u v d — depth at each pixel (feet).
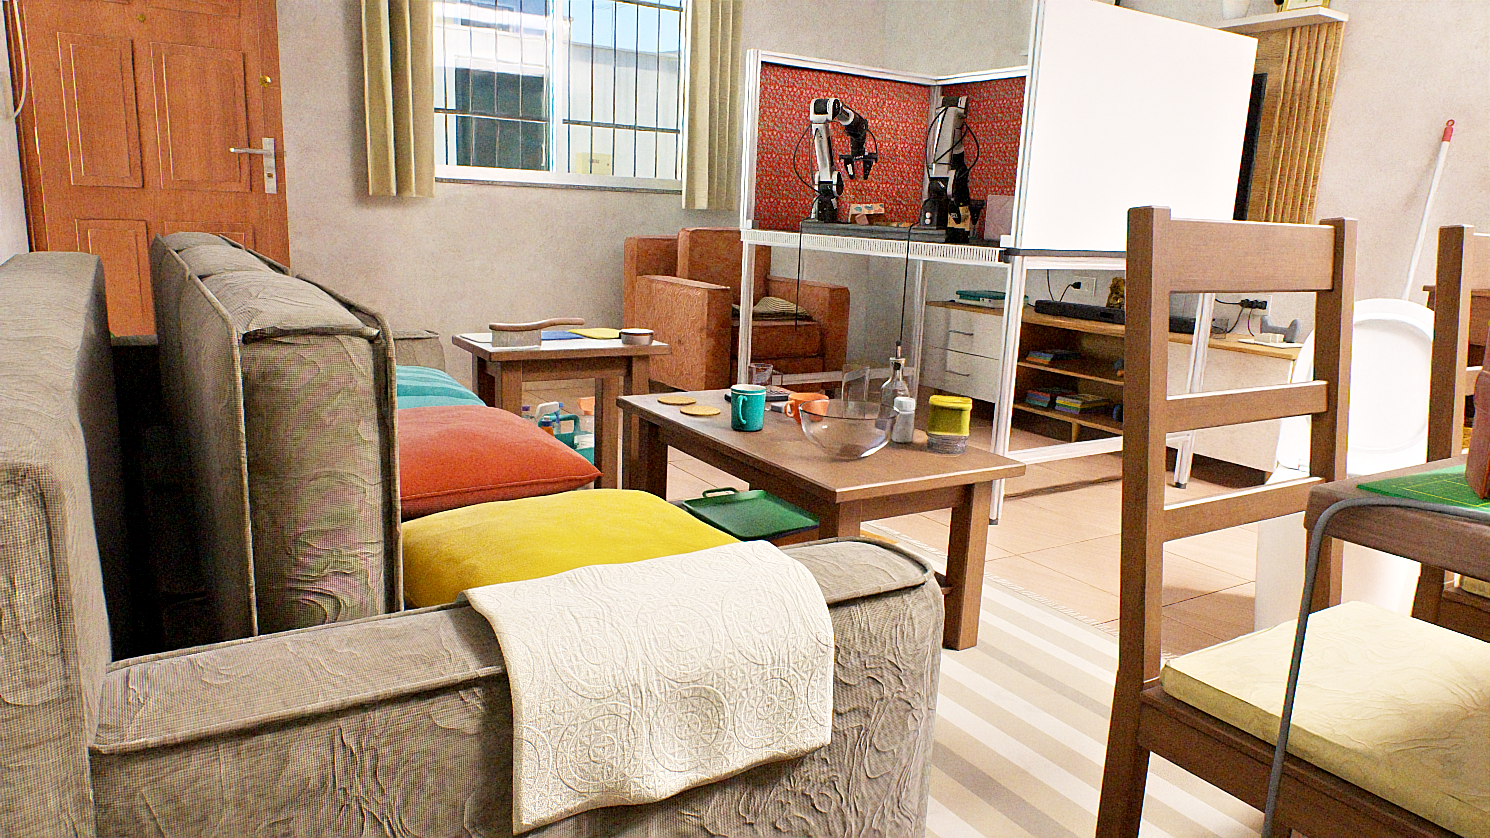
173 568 4.302
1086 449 10.558
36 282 4.319
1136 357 3.389
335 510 2.546
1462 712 3.145
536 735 2.349
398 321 14.694
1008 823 5.001
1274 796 2.078
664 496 8.494
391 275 14.511
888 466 6.472
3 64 8.519
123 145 11.814
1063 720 6.062
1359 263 11.580
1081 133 9.427
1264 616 7.110
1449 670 3.452
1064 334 15.199
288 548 2.513
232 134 12.352
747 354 13.607
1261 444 11.332
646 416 7.956
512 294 15.532
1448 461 2.323
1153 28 9.688
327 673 2.218
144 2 11.658
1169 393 12.288
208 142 12.241
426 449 4.893
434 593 3.392
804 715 2.782
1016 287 9.436
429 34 13.597
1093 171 9.626
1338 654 3.536
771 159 13.364
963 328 15.229
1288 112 12.031
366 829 2.197
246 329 2.478
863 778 3.009
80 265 5.550
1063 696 6.370
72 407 2.356
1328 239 3.932
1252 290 3.688
